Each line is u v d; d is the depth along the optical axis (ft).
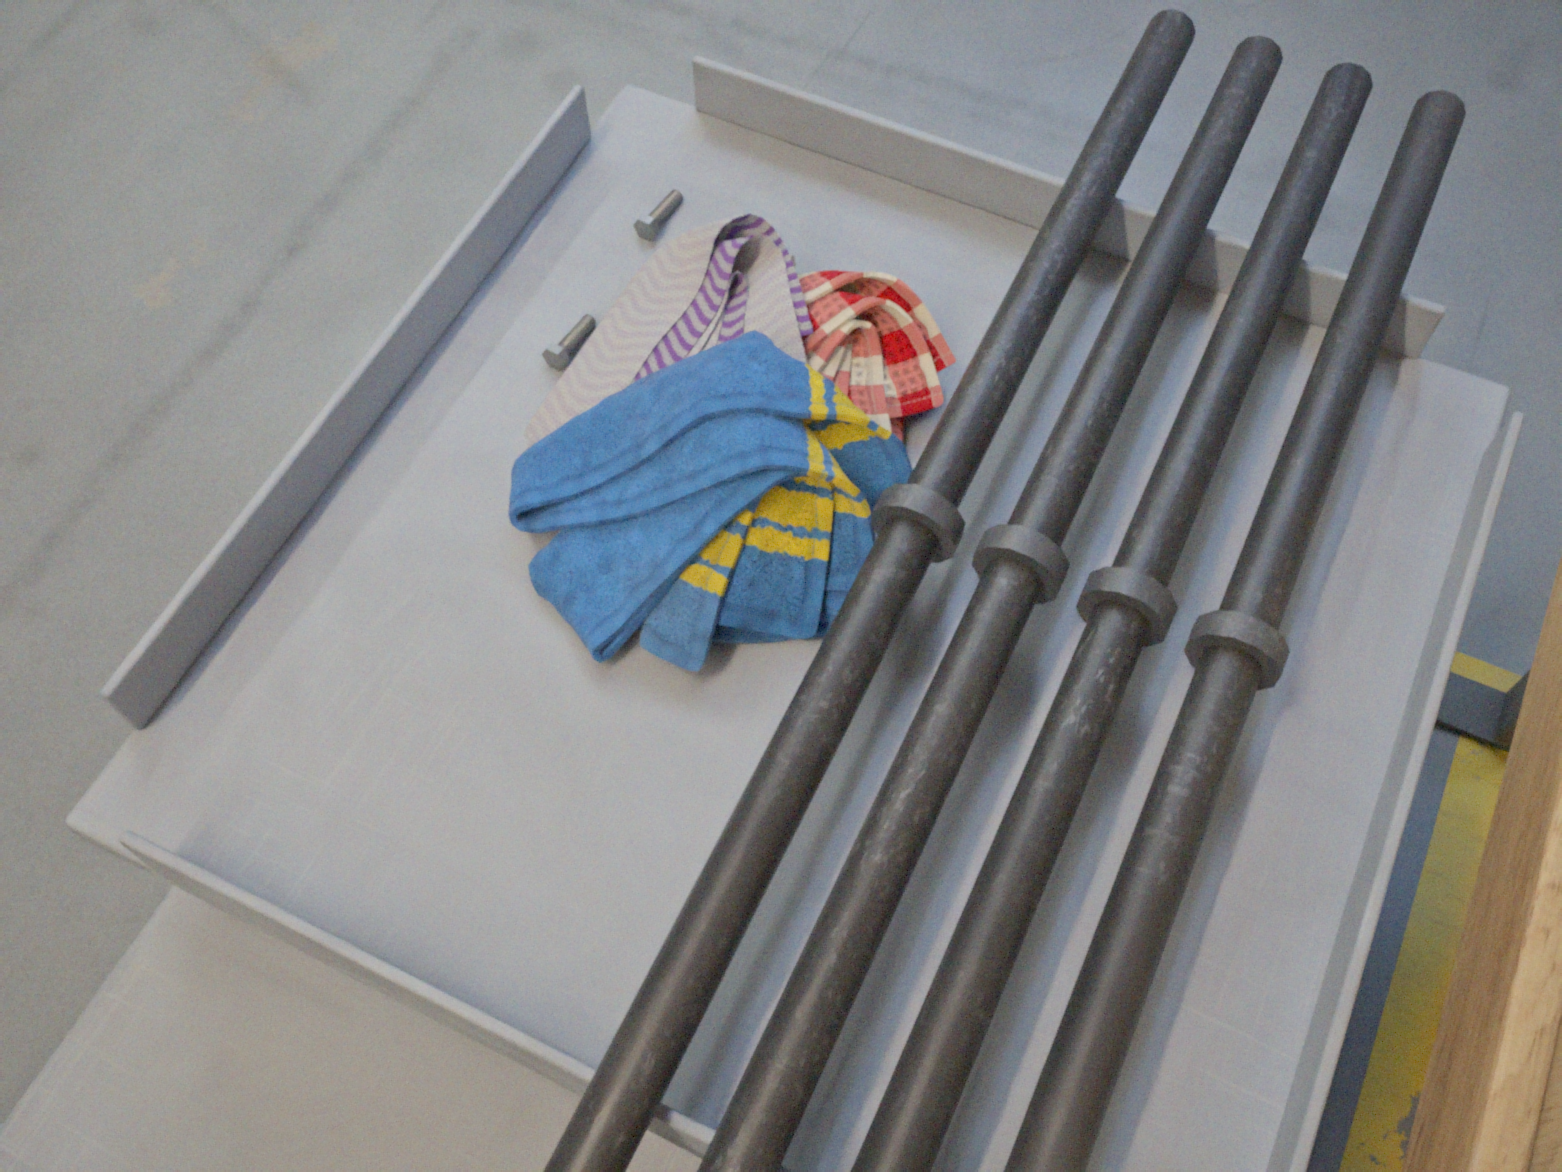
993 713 2.213
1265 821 2.128
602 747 2.188
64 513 3.478
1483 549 2.207
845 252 2.662
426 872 2.094
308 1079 2.306
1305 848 2.108
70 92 4.164
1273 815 2.132
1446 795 3.120
